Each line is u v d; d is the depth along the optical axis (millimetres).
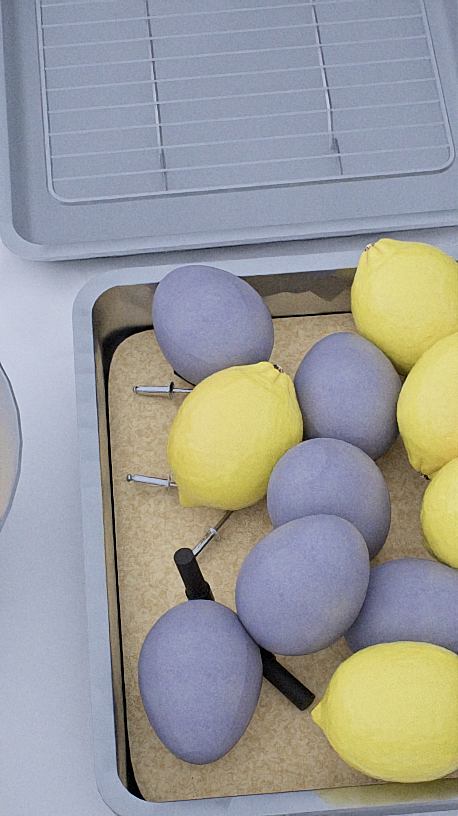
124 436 1078
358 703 911
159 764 977
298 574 933
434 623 951
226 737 943
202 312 1038
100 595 991
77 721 1007
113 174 1161
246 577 952
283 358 1103
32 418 1105
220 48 1245
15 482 971
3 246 1169
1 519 960
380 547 1006
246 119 1214
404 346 1051
